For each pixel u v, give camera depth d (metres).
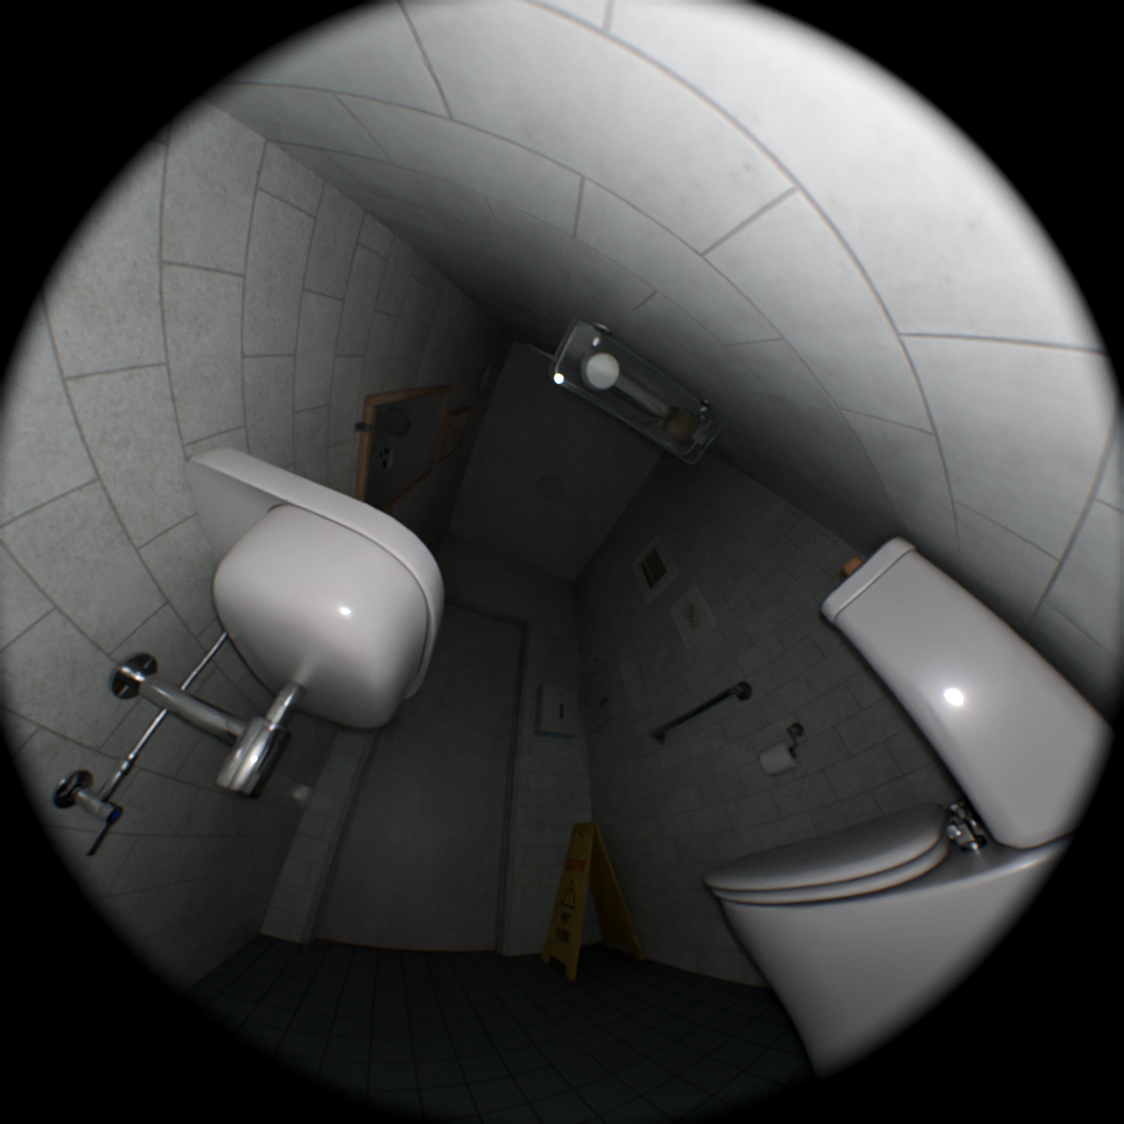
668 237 0.130
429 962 0.534
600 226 0.151
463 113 0.070
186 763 0.238
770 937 0.185
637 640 1.667
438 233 0.272
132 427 0.121
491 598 2.321
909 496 0.197
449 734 1.420
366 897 0.670
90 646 0.109
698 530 1.506
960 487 0.118
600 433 2.116
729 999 0.298
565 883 0.891
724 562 1.248
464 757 1.361
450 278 0.545
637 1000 0.371
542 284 0.349
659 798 1.015
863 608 0.288
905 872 0.122
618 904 0.786
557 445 2.176
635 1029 0.263
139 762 0.155
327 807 0.820
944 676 0.172
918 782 0.332
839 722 0.570
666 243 0.137
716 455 1.413
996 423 0.062
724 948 0.453
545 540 2.762
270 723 0.225
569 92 0.050
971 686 0.143
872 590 0.282
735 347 0.228
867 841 0.198
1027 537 0.078
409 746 1.262
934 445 0.116
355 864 0.747
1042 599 0.085
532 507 2.529
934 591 0.207
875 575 0.281
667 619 1.488
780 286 0.114
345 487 0.607
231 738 0.196
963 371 0.062
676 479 1.900
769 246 0.091
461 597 2.165
